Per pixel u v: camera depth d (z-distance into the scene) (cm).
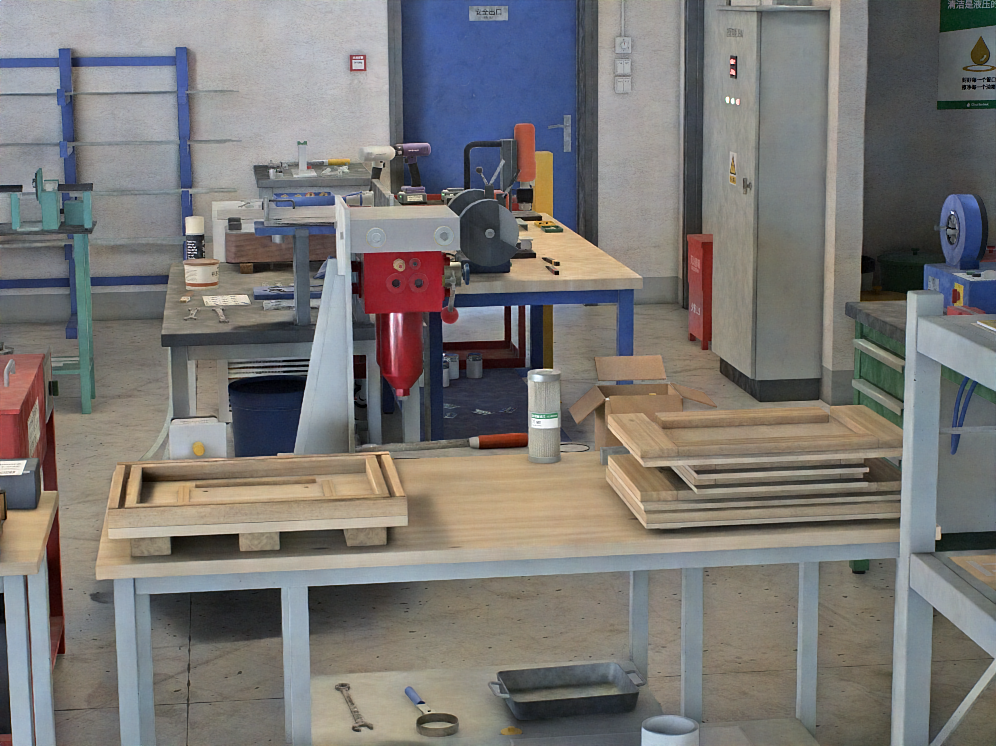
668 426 386.2
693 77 1120.8
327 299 450.2
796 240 878.3
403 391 435.6
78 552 661.8
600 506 380.0
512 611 595.7
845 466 366.6
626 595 610.4
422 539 358.4
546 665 499.9
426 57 1140.5
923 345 278.0
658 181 1151.9
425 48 1139.5
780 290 881.4
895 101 985.4
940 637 569.0
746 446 364.9
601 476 403.2
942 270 602.0
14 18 1085.8
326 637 573.3
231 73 1107.2
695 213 1135.3
